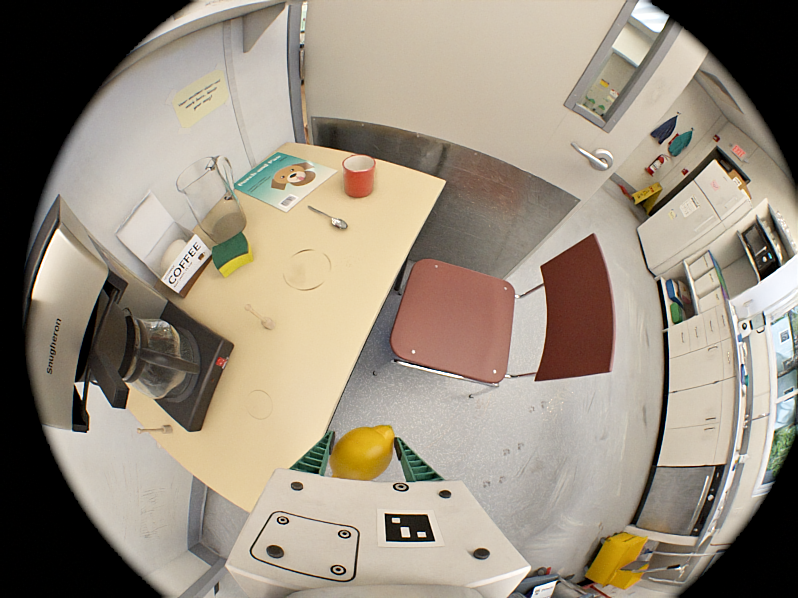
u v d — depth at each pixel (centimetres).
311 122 65.6
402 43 35.6
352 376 111.7
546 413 121.4
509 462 107.7
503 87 43.7
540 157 61.6
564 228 185.4
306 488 8.3
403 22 28.4
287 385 39.4
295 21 22.5
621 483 108.1
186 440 29.2
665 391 143.9
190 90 18.4
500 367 79.5
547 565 78.0
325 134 70.8
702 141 109.4
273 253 48.3
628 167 243.9
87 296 6.8
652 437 126.6
